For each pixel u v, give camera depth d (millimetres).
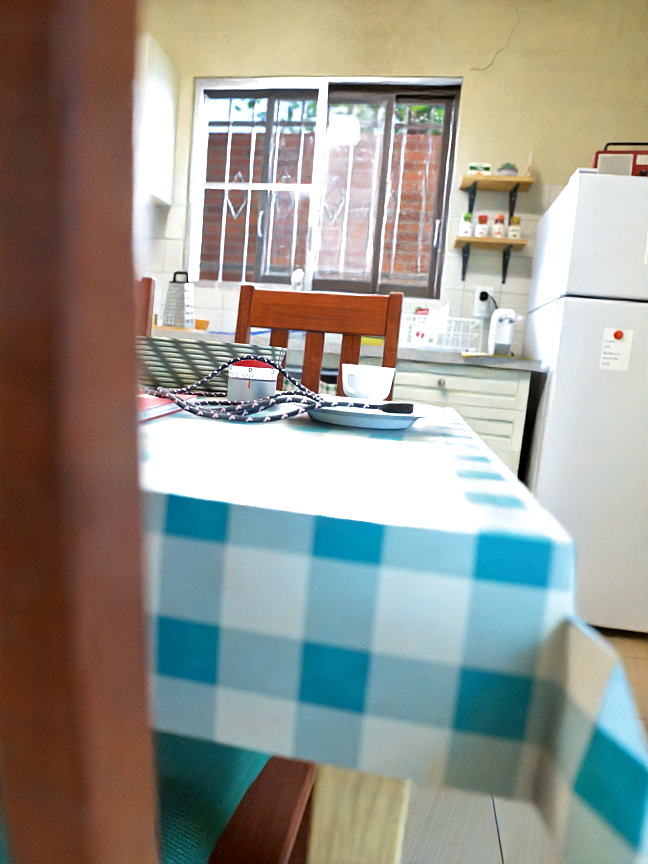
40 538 112
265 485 279
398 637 234
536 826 968
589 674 209
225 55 2355
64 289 100
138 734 147
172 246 2502
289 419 586
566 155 2164
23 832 132
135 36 108
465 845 919
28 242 98
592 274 1608
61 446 106
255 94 2449
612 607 1714
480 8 2151
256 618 245
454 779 238
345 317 1213
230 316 2494
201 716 257
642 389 1621
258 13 2308
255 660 247
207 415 523
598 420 1655
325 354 1879
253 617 245
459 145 2232
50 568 113
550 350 1728
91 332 106
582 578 1720
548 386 1730
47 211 96
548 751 224
